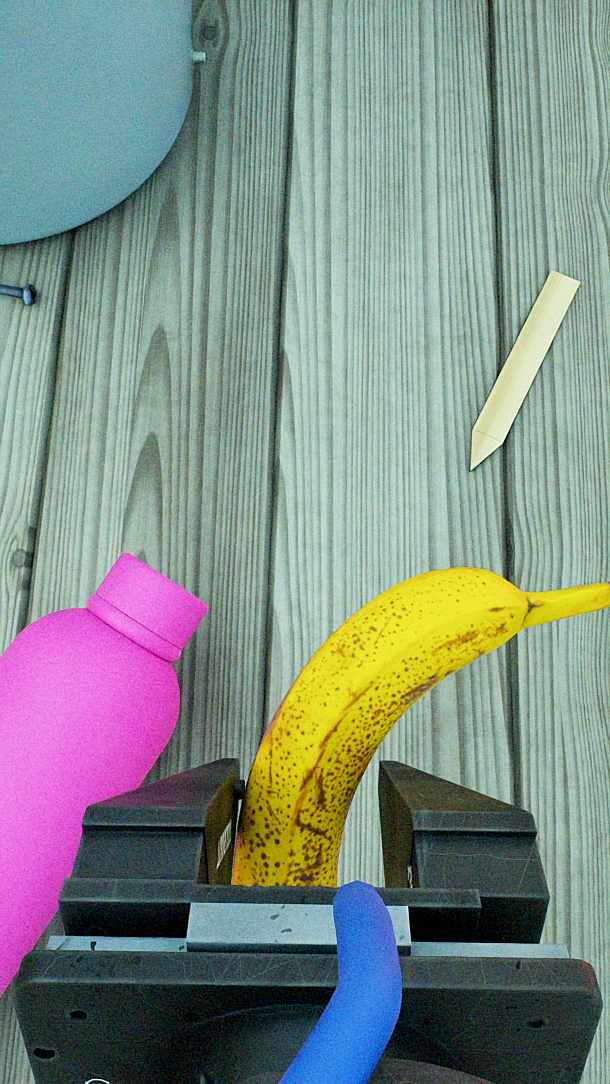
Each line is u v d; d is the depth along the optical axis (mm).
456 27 528
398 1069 84
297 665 422
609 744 411
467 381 463
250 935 166
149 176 488
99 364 467
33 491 447
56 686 328
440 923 174
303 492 446
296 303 476
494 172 502
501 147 503
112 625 347
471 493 445
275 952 166
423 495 445
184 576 434
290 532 440
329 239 487
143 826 188
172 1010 162
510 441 453
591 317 473
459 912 172
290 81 521
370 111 511
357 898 93
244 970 160
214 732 413
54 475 449
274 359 468
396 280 480
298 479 448
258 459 451
